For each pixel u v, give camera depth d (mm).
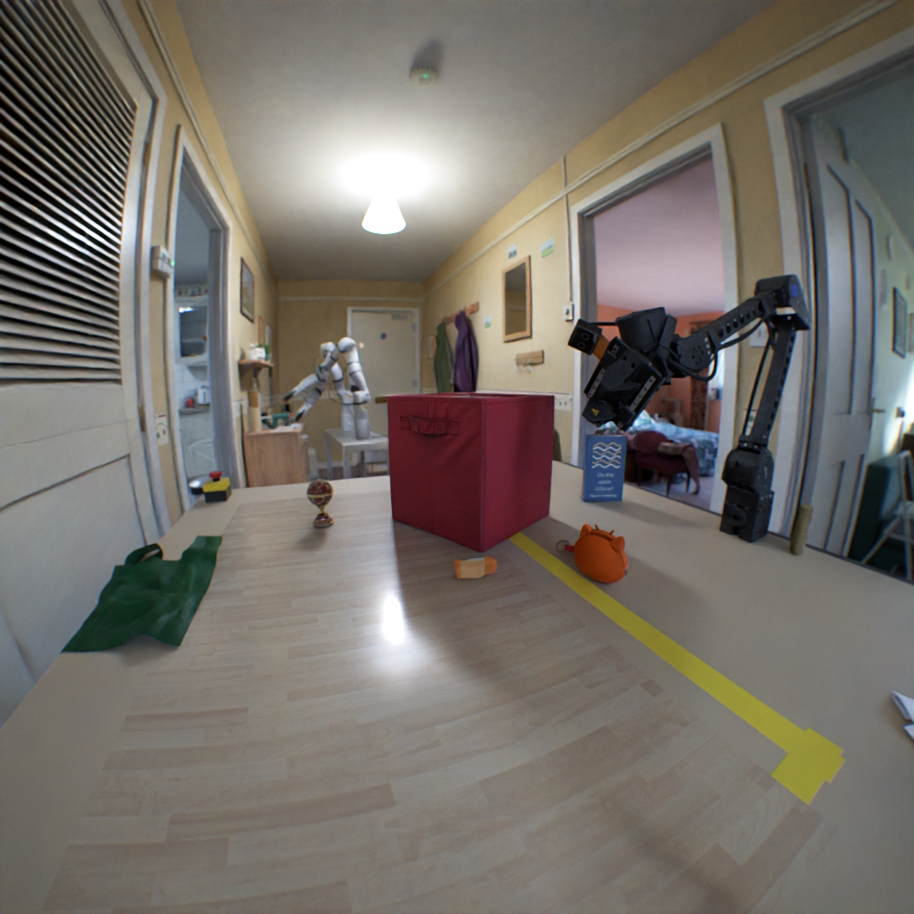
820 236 785
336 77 1138
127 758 216
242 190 1961
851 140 1017
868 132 924
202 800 200
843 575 463
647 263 3529
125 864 135
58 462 519
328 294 4386
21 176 578
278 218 2470
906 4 313
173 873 141
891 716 203
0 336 375
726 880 135
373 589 555
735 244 994
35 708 229
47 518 480
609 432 4969
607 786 228
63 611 481
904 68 392
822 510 1031
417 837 197
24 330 417
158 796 192
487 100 1338
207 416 3653
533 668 380
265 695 326
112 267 688
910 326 1777
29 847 118
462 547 709
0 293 356
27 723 210
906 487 1567
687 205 2135
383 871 171
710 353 525
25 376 429
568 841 188
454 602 522
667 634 413
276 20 798
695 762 232
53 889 102
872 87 490
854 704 233
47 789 162
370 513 899
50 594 456
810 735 221
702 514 822
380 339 4720
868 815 137
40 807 147
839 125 963
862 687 248
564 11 813
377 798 228
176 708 285
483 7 824
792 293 567
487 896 155
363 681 362
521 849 186
